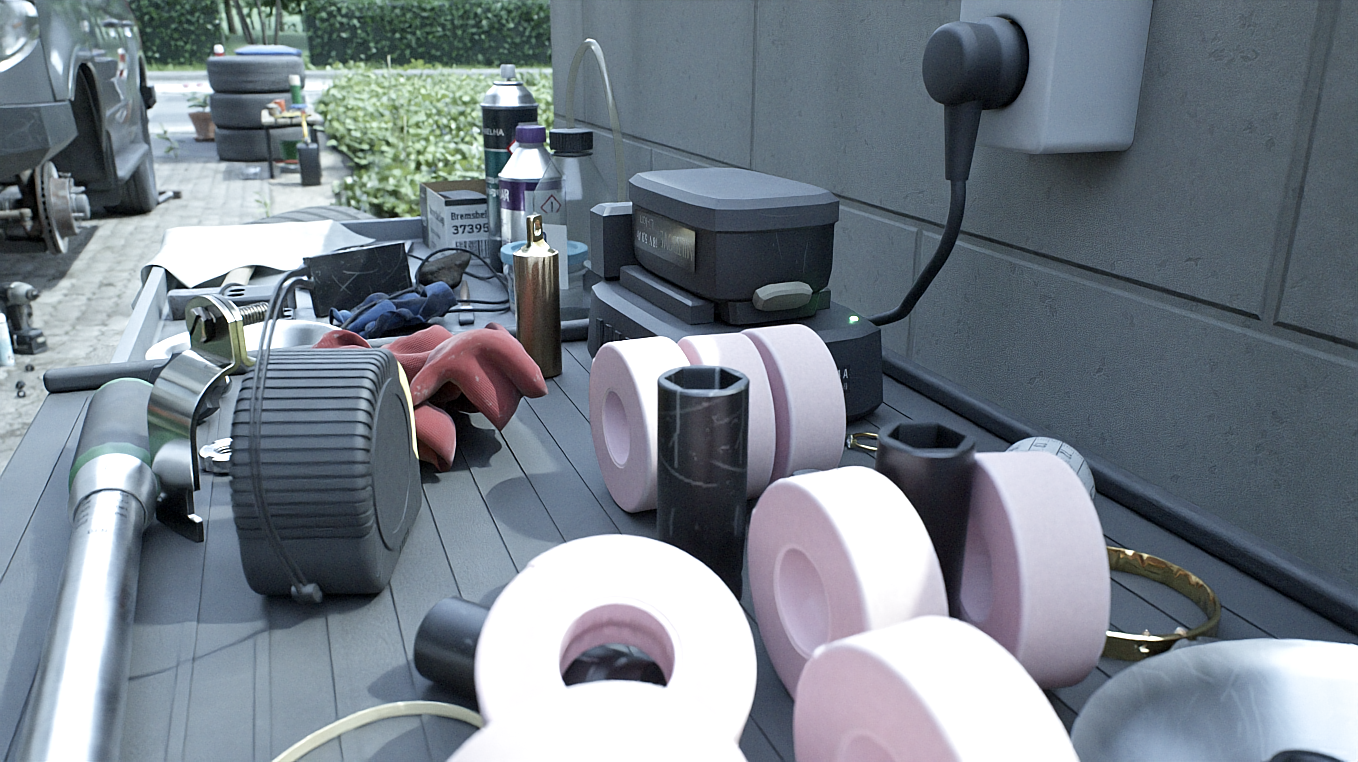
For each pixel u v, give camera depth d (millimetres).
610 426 429
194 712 295
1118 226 489
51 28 3385
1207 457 456
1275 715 262
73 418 515
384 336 974
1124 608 352
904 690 198
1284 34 399
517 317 571
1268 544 371
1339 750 259
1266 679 263
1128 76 462
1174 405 470
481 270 1244
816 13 733
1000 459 296
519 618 258
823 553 273
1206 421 454
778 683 310
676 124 1010
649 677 276
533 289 560
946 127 478
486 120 1159
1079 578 272
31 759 237
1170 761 250
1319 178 392
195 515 393
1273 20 403
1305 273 402
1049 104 452
